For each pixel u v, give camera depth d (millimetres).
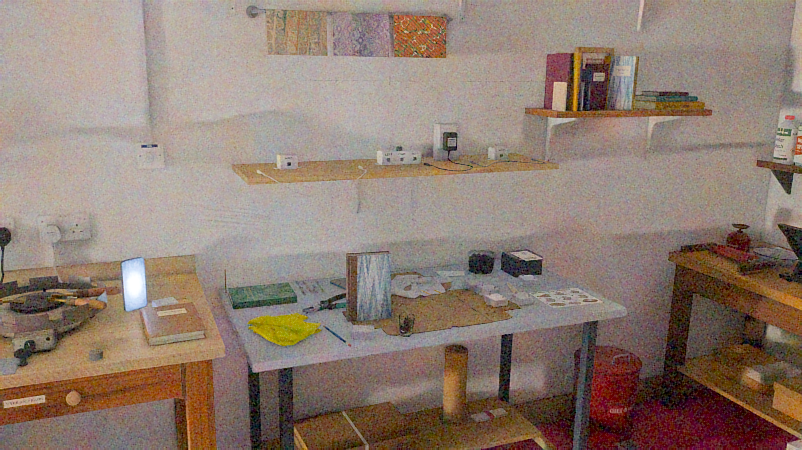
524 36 2653
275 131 2368
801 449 883
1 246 2102
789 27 3166
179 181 2284
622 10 2797
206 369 1773
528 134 2760
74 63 2088
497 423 2725
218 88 2264
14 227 2119
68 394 1635
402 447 2470
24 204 2123
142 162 2217
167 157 2252
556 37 2708
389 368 2759
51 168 2129
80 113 2125
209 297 2412
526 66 2686
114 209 2226
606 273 3081
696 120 3079
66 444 2338
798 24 3145
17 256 2148
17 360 1640
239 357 2505
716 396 3407
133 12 2118
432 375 2846
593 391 2858
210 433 1817
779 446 2970
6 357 1660
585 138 2871
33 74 2053
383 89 2483
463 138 2652
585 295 2420
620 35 2821
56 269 2165
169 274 2303
